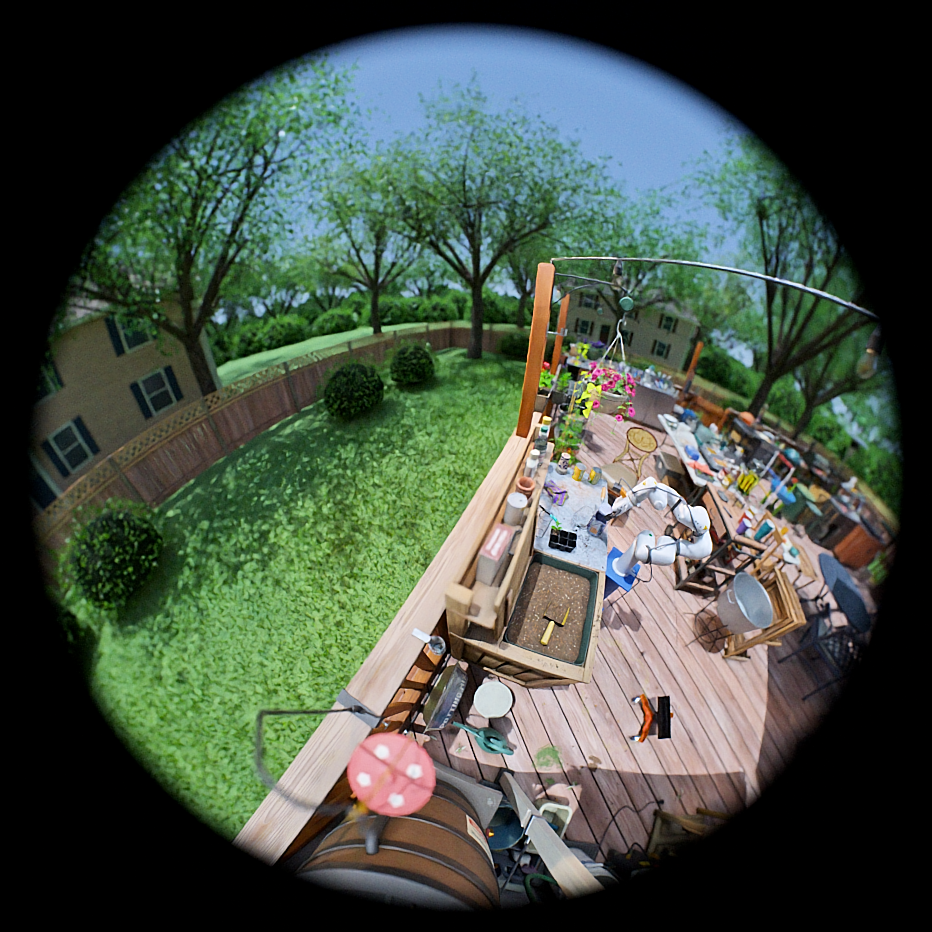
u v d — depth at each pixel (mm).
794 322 2451
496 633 692
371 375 4986
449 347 12060
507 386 7278
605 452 3421
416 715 995
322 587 2180
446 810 306
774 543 1746
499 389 6969
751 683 689
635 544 992
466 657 1206
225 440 3838
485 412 5623
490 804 450
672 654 1154
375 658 588
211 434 3477
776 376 3612
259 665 1337
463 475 3752
